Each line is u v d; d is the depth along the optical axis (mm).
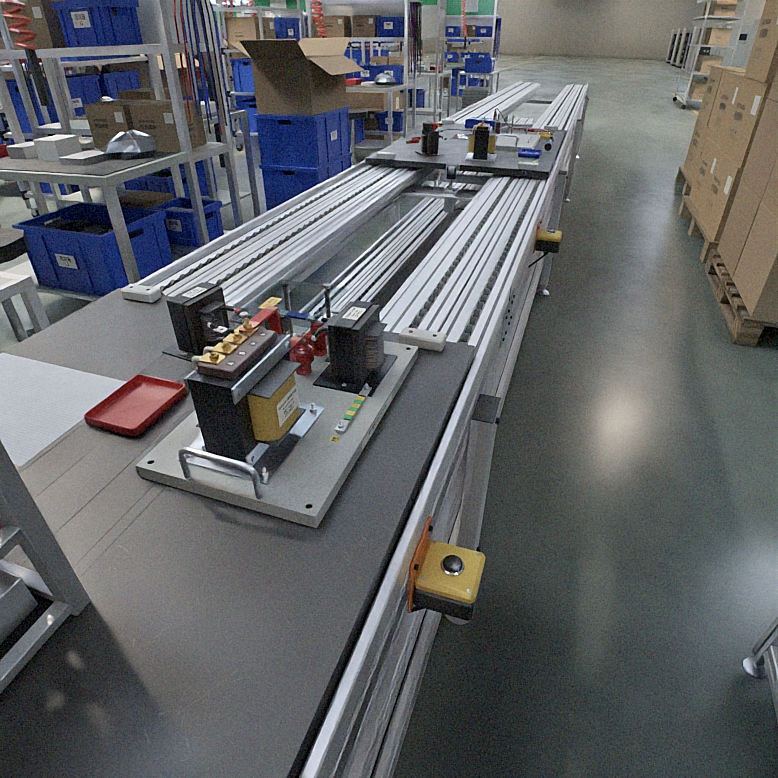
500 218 1676
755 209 2565
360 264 2475
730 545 1487
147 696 438
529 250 1560
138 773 390
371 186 2025
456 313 1117
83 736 411
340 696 457
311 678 453
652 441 1872
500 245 1467
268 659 467
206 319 879
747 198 2719
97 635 483
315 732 449
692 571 1417
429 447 707
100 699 435
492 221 1652
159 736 412
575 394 2114
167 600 516
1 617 450
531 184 2057
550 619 1306
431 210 3215
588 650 1237
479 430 939
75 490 639
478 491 1015
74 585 489
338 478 631
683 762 1033
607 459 1795
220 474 635
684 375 2231
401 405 785
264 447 663
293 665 463
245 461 635
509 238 1505
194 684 448
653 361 2325
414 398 800
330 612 506
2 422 750
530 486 1690
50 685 444
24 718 420
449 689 1165
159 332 975
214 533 586
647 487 1683
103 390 817
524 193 1939
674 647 1239
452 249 1437
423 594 653
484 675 1191
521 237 1524
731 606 1326
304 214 1712
